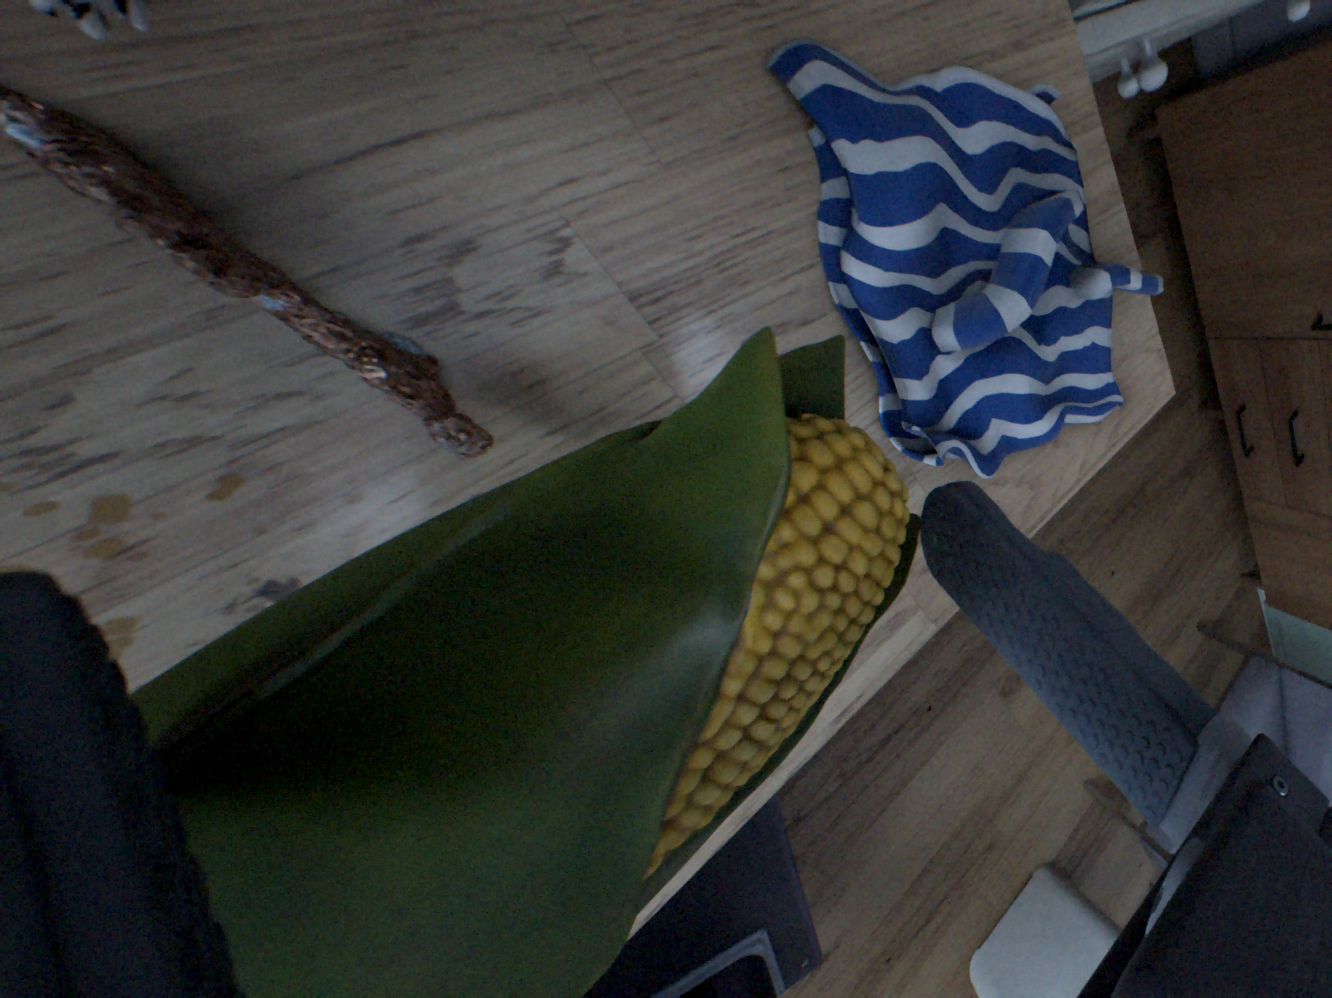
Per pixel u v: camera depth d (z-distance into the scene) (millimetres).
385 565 72
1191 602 1985
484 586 74
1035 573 129
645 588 80
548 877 76
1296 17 738
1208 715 125
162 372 151
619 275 214
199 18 146
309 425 169
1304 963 51
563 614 76
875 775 1171
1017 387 339
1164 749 118
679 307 229
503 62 184
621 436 88
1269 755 108
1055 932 1449
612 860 81
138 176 138
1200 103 1155
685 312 230
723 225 234
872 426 296
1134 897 2057
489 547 76
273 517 168
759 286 248
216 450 159
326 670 65
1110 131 1330
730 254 238
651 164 215
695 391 237
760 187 241
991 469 341
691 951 780
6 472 139
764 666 93
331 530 176
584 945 82
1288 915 54
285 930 62
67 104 136
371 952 65
